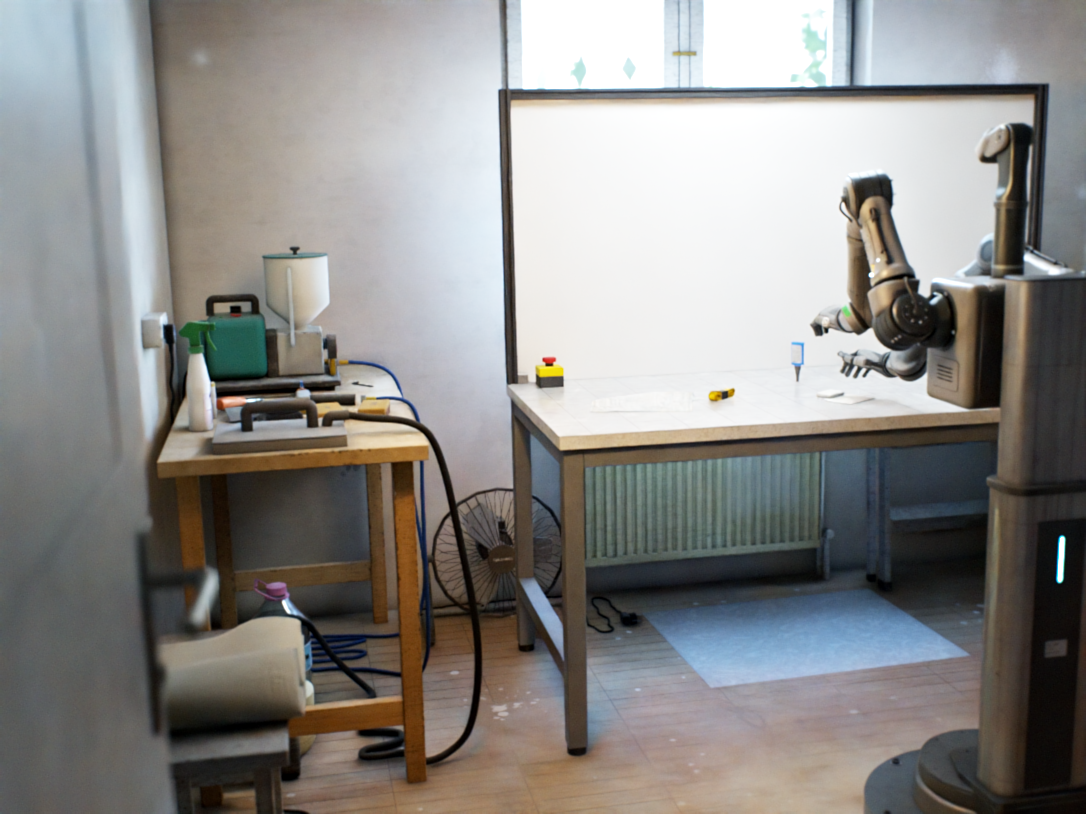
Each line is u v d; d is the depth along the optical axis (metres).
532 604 3.376
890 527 4.054
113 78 2.654
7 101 0.702
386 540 3.961
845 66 4.068
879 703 3.240
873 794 2.678
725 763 2.934
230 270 3.716
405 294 3.835
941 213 3.704
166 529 3.163
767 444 2.935
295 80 3.658
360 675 3.494
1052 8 4.102
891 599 4.007
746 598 4.046
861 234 2.622
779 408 3.088
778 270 3.637
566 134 3.447
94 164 0.946
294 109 3.672
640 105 3.473
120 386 1.019
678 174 3.529
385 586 3.868
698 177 3.541
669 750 3.005
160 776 1.118
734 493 4.040
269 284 3.391
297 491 3.875
